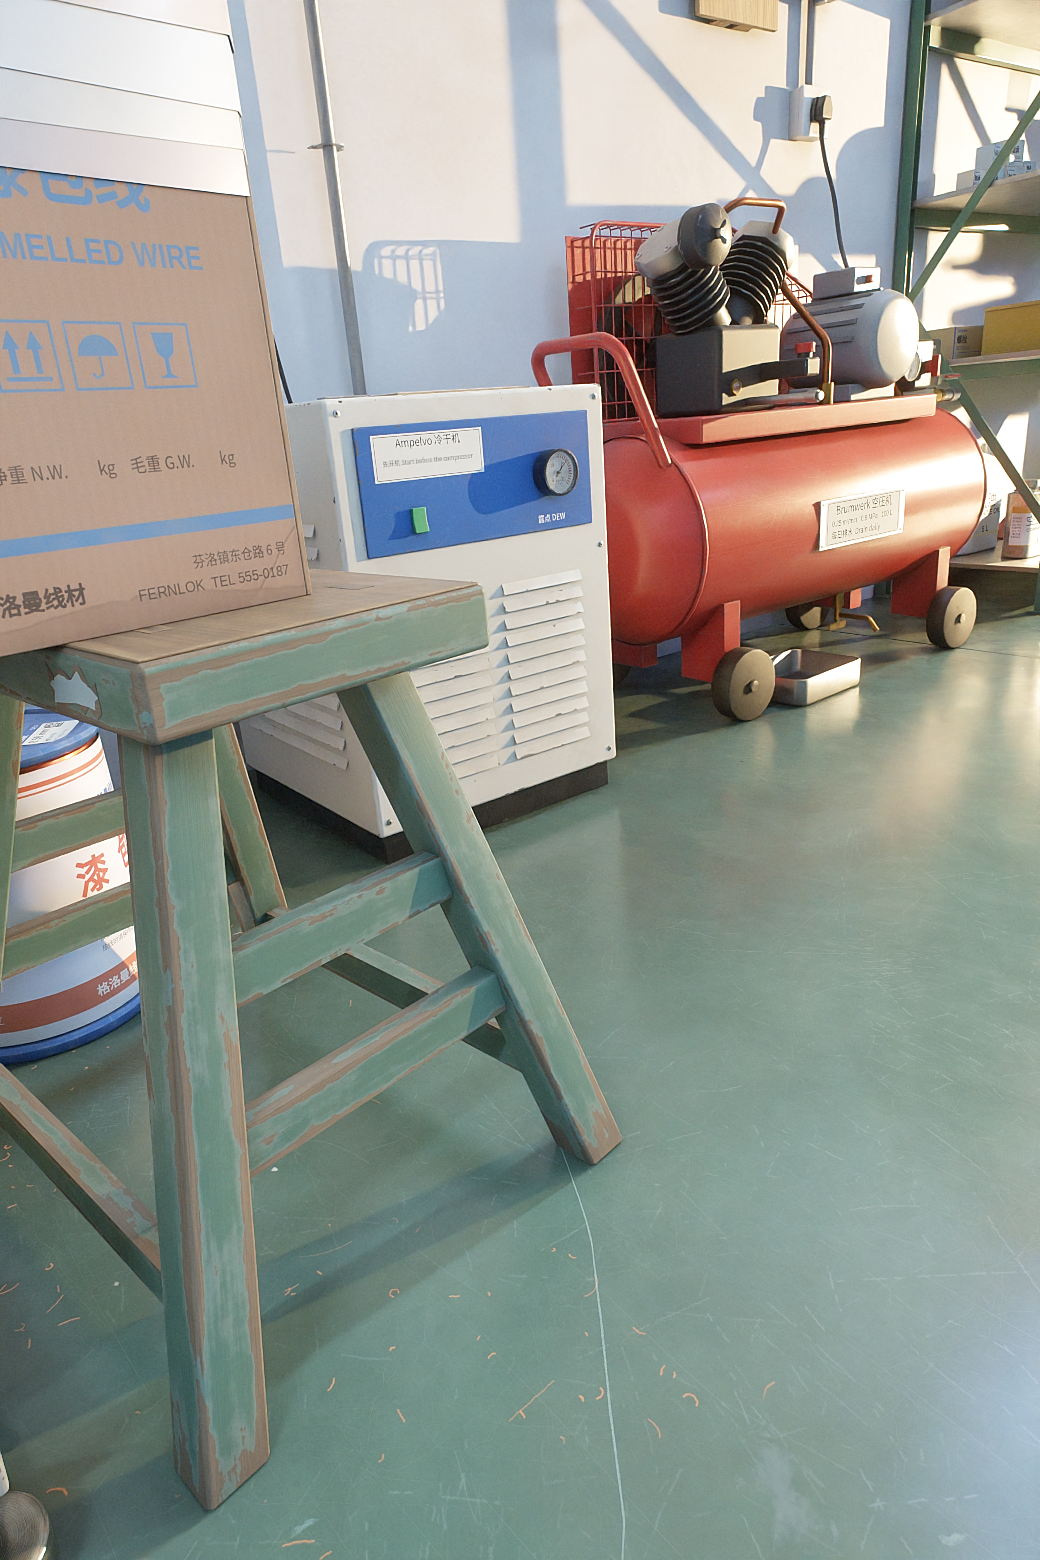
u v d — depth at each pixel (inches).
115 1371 23.51
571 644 52.32
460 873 25.18
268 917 37.24
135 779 20.16
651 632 65.49
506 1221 26.76
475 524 46.92
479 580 47.99
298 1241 26.69
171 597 20.36
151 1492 20.81
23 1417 22.65
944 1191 26.70
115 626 19.66
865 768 56.57
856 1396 21.55
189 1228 20.10
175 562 20.28
